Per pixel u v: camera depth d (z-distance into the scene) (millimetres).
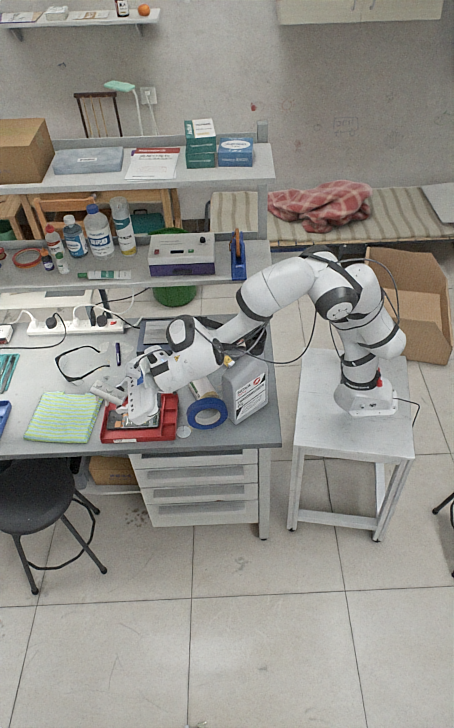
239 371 1483
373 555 2115
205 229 3269
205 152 1337
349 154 3398
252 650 1886
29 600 2022
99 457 2103
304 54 2957
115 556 2135
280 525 2212
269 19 2825
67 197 2969
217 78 3032
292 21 2559
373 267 3178
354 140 3331
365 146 3362
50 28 2817
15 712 1771
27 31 2823
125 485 2159
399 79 3073
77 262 1634
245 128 3249
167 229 3097
